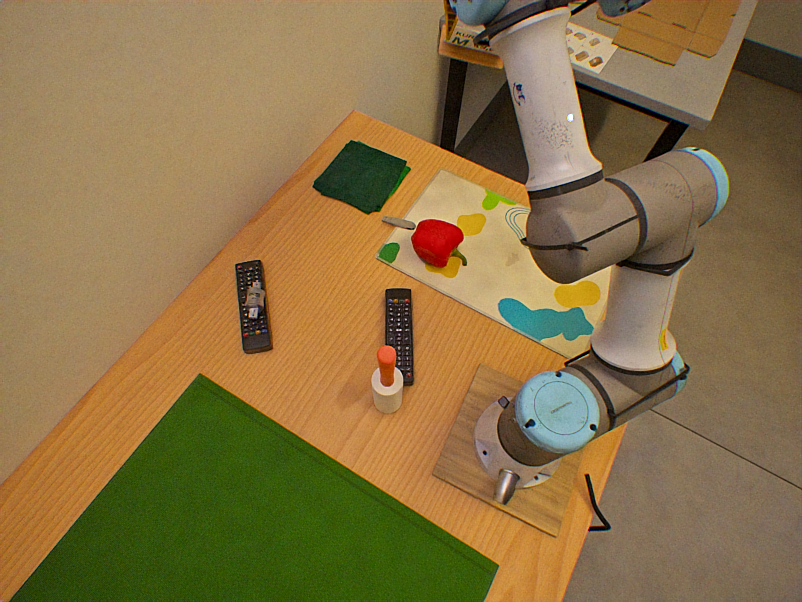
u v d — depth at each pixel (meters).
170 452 0.668
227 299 0.789
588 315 0.790
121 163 0.577
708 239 1.868
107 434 0.682
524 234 0.864
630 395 0.522
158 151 0.618
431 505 0.650
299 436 0.688
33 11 0.422
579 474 0.674
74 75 0.480
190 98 0.622
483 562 0.613
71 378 0.671
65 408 0.688
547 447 0.490
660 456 1.471
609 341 0.516
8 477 0.651
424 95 1.322
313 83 0.844
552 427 0.489
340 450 0.681
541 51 0.339
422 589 0.599
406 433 0.695
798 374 1.611
